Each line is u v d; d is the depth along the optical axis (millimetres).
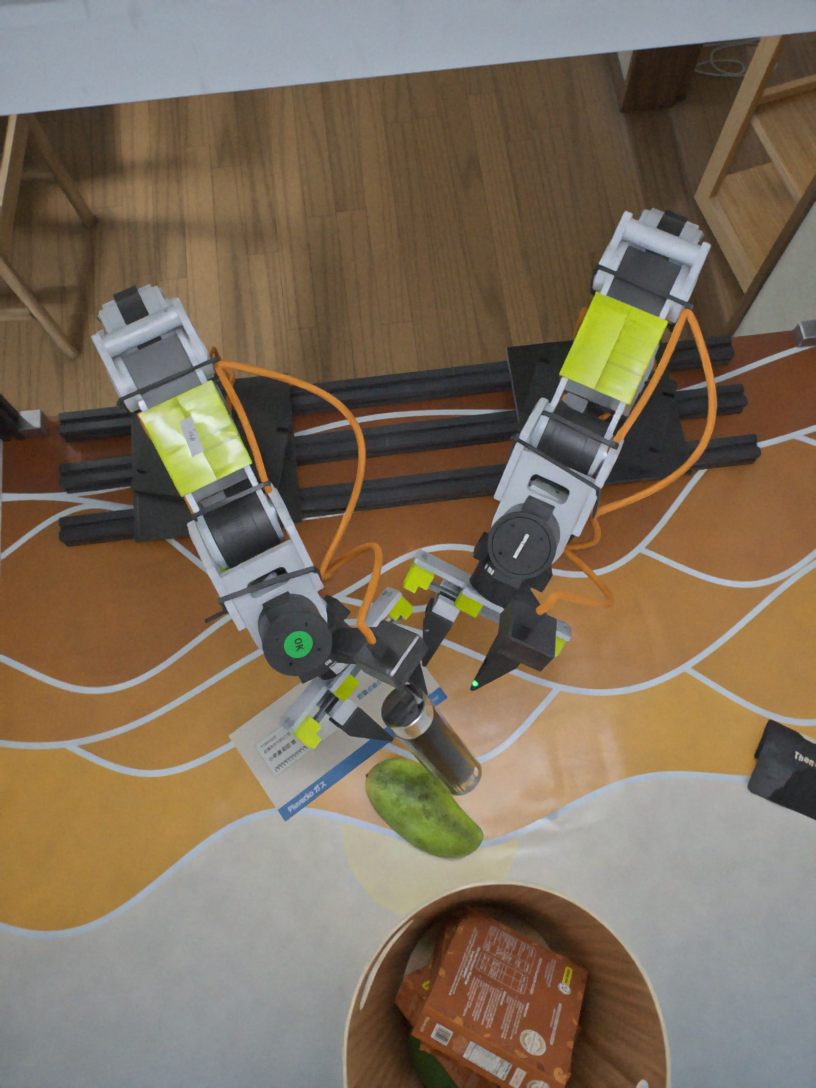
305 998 983
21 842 1033
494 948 841
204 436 757
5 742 1068
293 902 1013
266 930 1004
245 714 1077
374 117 2355
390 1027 891
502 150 2322
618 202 2272
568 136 2335
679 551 1139
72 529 1123
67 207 2270
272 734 1068
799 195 1897
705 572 1131
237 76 119
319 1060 965
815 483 1167
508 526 737
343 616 836
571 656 1098
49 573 1131
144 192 2283
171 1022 976
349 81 2391
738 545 1142
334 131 2341
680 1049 968
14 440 1187
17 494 1164
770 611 1115
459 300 2185
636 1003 755
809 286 1501
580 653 1099
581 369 778
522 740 1068
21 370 2129
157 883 1020
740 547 1141
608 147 2324
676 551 1139
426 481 1137
